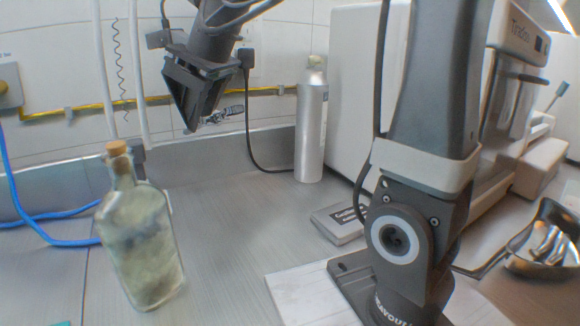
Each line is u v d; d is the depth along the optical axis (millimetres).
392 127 166
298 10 505
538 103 747
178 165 460
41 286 231
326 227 366
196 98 347
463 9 115
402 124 159
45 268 256
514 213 430
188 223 378
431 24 128
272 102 556
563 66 648
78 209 362
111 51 359
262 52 502
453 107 134
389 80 381
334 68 481
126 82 390
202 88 322
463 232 381
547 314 228
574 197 485
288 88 552
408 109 153
